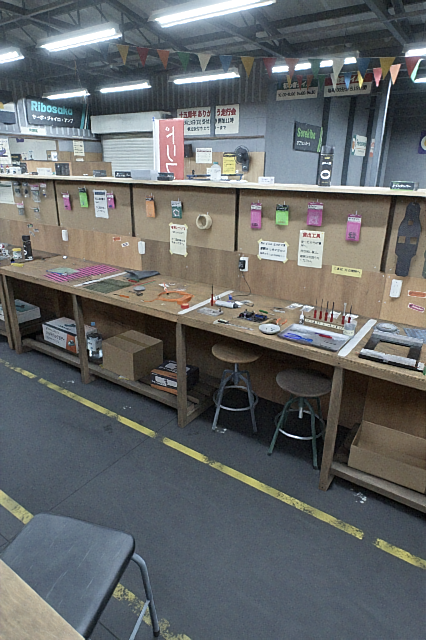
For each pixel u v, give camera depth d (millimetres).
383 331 2083
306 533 1840
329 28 5202
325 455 2013
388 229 2159
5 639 721
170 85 8657
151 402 2838
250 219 2563
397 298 2196
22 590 804
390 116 14094
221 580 1626
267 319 2200
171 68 8220
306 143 9271
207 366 3132
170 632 1443
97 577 1159
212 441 2445
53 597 1103
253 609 1522
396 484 1995
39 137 8886
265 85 7523
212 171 2706
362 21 4980
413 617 1502
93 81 9452
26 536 1283
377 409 2443
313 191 2333
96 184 3253
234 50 7416
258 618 1492
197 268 2914
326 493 2068
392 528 1872
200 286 2843
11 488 2071
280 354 2723
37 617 757
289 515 1934
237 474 2186
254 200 2510
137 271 3019
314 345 1902
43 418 2643
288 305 2479
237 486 2105
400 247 2083
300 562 1705
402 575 1657
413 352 1850
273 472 2204
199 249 2856
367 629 1461
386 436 2225
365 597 1570
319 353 1865
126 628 1453
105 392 2954
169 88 8692
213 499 2020
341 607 1533
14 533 1820
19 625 743
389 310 2238
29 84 8500
